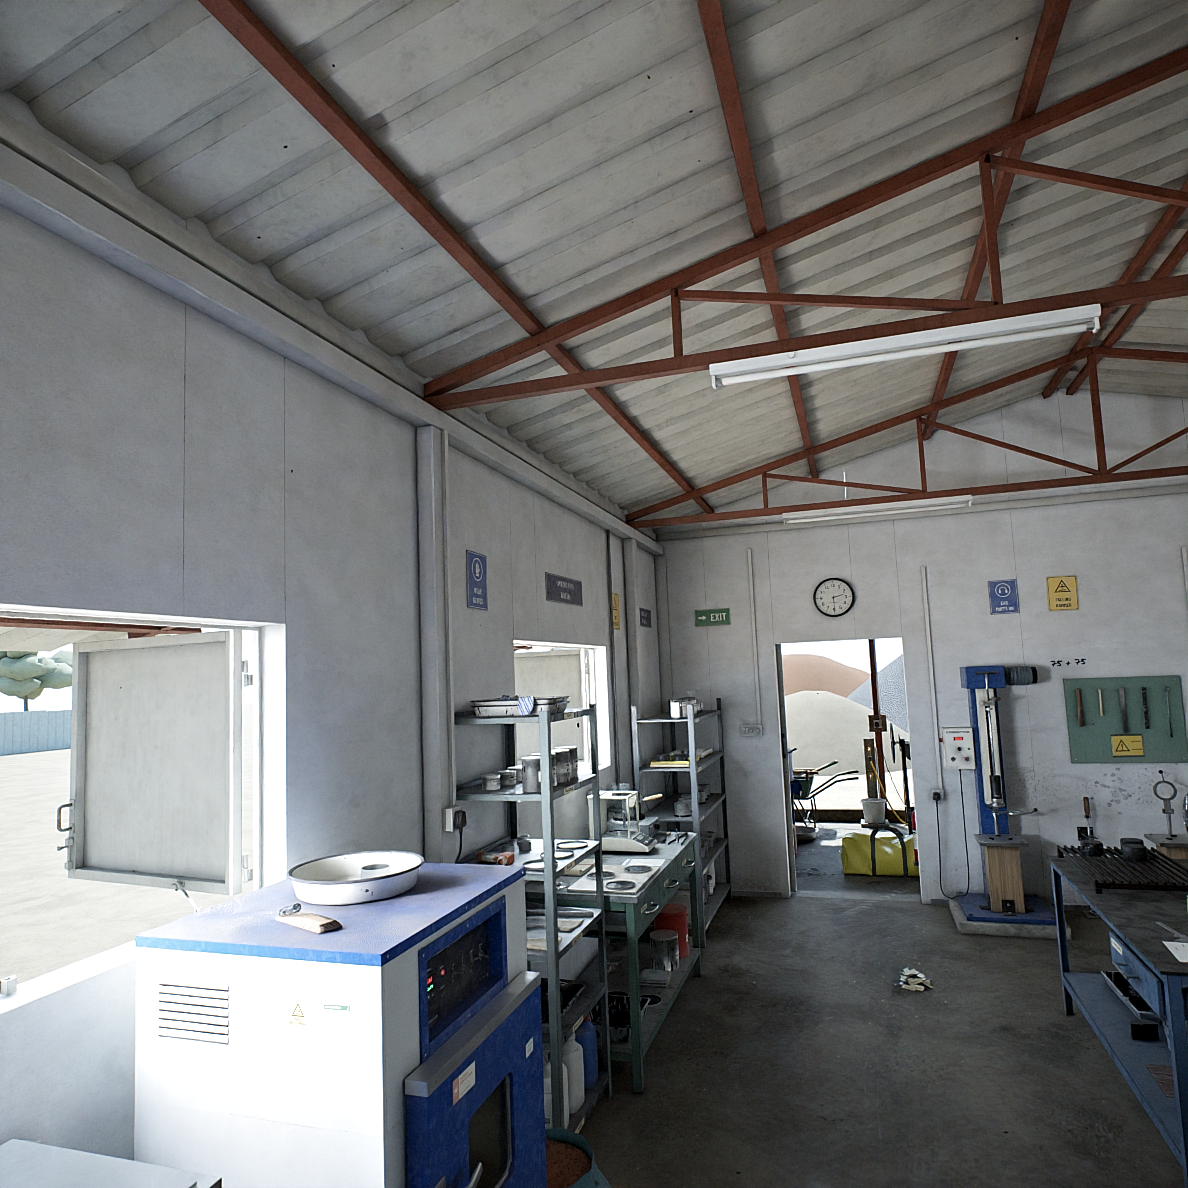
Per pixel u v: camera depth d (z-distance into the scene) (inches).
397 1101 60.88
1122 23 95.97
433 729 121.52
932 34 87.71
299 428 99.76
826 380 182.77
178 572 80.28
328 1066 60.68
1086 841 157.68
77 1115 66.47
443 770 121.80
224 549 86.40
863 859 278.91
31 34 61.83
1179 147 125.35
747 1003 175.65
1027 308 102.00
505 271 109.35
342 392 108.94
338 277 100.04
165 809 99.19
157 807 99.81
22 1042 62.62
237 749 93.95
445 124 81.34
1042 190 126.62
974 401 232.25
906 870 272.79
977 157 106.13
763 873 257.58
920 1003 172.00
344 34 70.10
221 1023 63.76
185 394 82.70
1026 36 92.03
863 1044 154.51
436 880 81.47
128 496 75.28
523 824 156.40
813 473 254.47
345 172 83.86
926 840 243.75
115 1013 70.39
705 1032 162.41
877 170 109.34
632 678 234.45
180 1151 64.14
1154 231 151.58
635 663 234.52
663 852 176.40
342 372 103.88
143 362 77.95
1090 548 236.39
